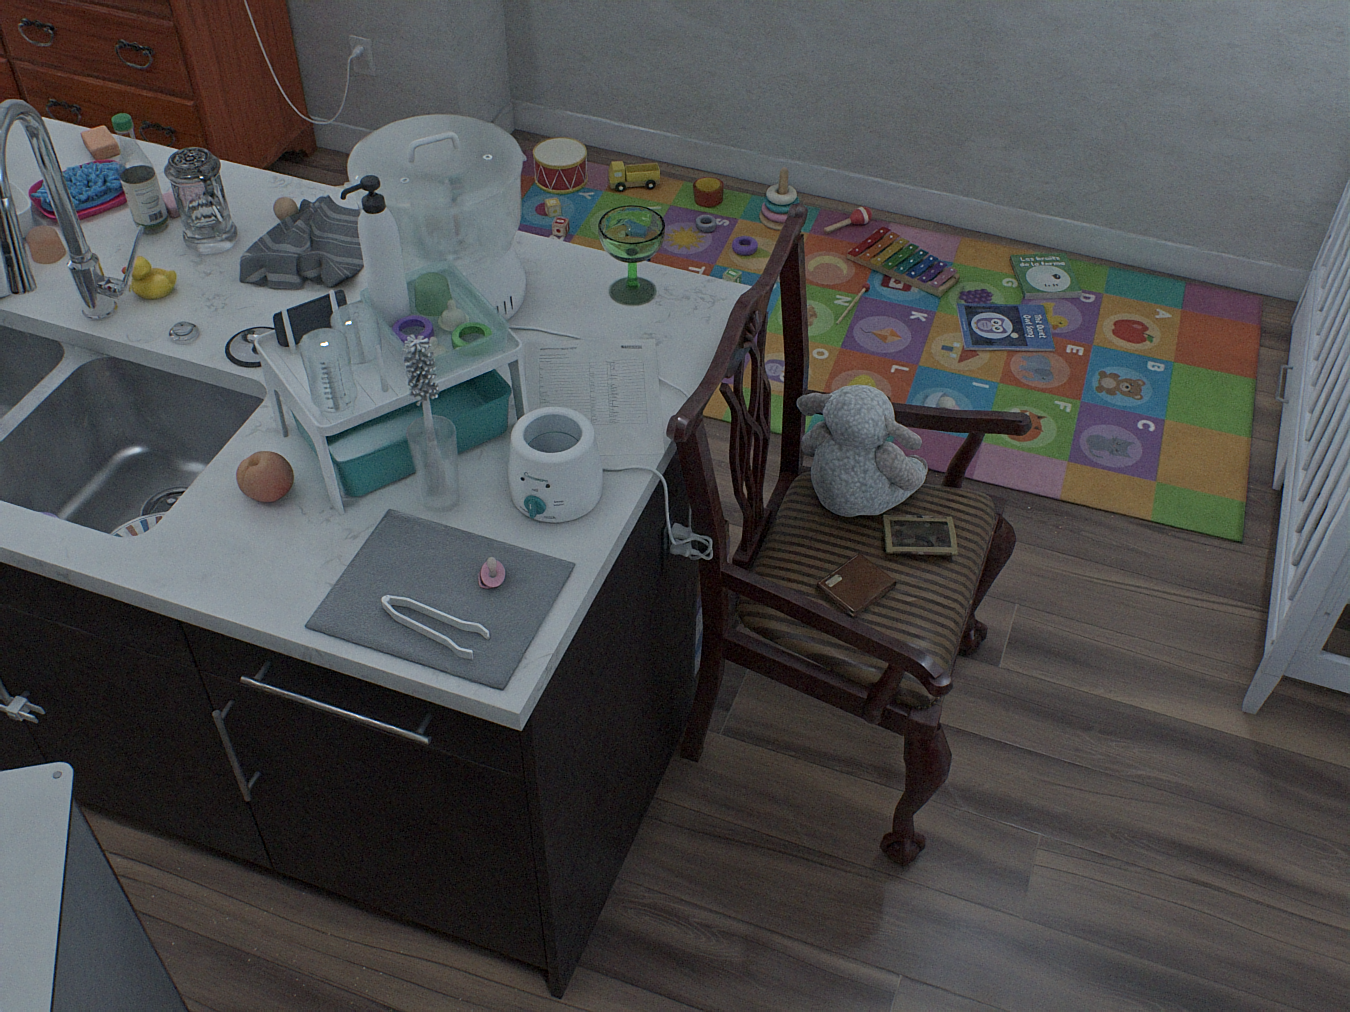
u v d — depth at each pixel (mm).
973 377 3766
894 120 4094
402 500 2159
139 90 3941
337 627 1980
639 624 2382
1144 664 3125
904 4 3846
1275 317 3978
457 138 2300
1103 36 3717
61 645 2300
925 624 2553
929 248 4159
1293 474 3265
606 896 2700
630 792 2657
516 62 4412
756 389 2507
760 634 2580
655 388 2343
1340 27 3497
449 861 2344
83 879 1914
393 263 2105
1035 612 3222
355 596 2019
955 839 2815
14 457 2326
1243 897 2740
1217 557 3348
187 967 2602
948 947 2657
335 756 2230
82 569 2053
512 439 2077
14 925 1719
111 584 2041
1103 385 3754
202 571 2054
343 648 1963
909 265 4039
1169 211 3988
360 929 2660
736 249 4104
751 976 2610
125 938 2076
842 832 2821
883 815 2850
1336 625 3212
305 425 2077
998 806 2869
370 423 2271
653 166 4342
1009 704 3044
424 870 2401
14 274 2150
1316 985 2619
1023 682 3085
